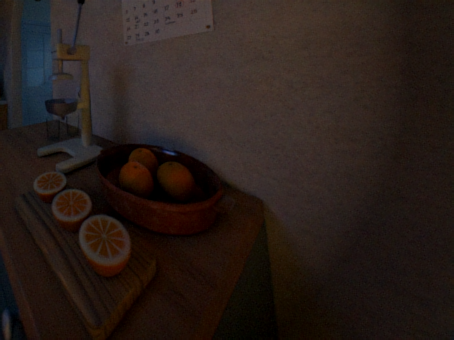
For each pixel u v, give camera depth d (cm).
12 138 83.8
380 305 29.7
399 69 28.7
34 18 306.7
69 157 63.1
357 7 31.8
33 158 63.2
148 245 30.4
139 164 41.8
